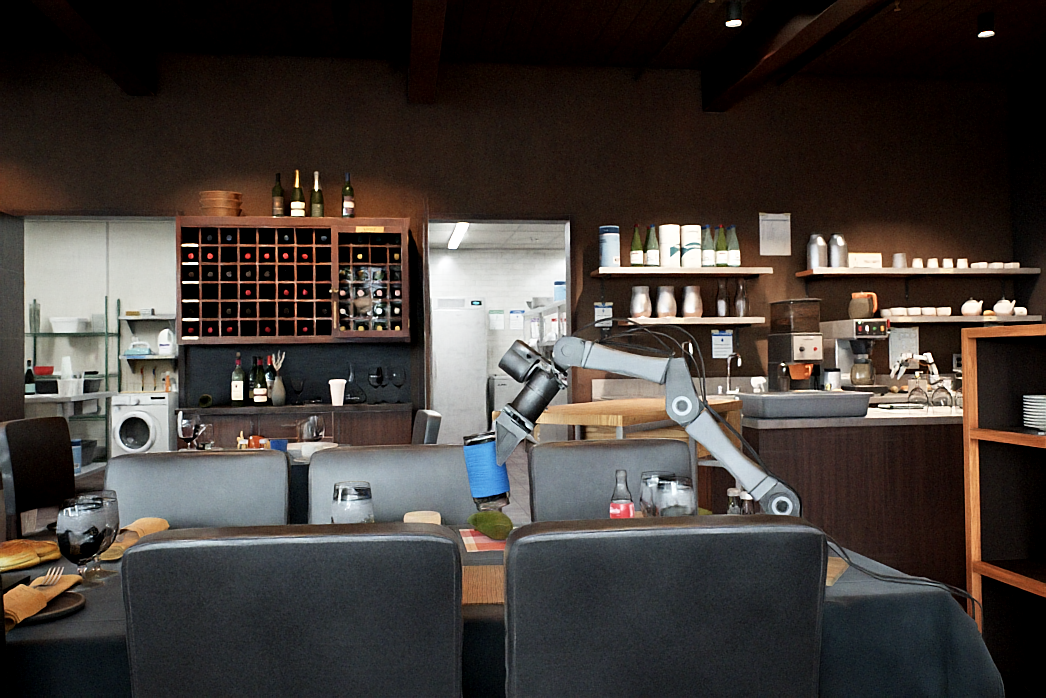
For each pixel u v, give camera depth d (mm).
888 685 1525
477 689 1424
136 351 9708
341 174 5634
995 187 6275
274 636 1214
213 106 5532
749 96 6030
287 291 5260
